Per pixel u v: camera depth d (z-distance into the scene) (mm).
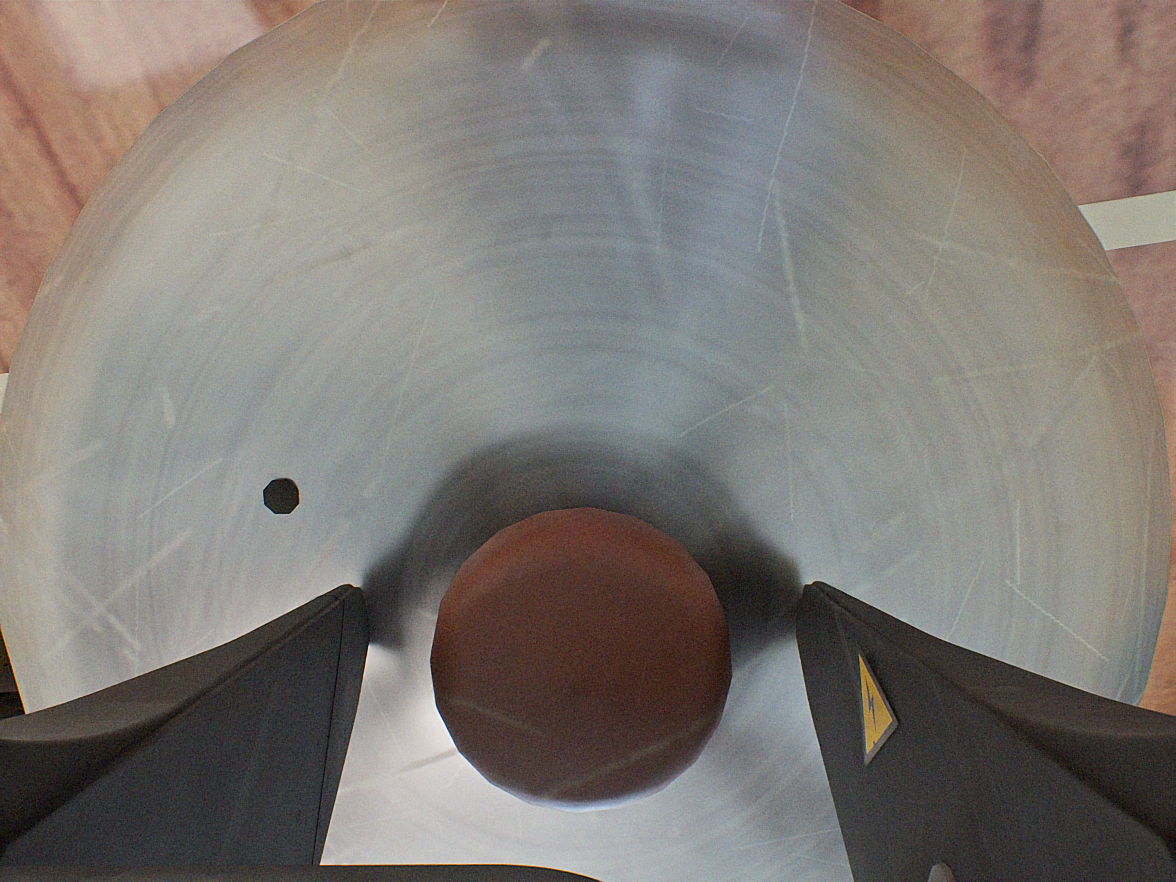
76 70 265
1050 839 78
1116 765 70
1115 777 70
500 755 132
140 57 262
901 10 240
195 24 255
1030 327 160
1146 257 274
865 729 122
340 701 140
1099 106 250
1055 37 241
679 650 129
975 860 92
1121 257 274
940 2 239
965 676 99
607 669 129
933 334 157
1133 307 283
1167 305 282
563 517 134
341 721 140
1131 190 263
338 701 139
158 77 264
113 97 269
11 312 314
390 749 162
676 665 130
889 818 115
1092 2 236
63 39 260
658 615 129
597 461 152
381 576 156
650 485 153
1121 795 70
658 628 129
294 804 121
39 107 272
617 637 129
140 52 261
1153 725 79
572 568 128
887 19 242
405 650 157
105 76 265
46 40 261
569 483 153
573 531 130
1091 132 254
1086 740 74
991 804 88
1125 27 239
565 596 128
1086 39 241
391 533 155
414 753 161
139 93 268
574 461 152
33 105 272
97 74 265
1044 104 251
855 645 125
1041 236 162
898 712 111
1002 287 159
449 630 130
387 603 156
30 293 309
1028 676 98
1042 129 255
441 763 161
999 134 164
